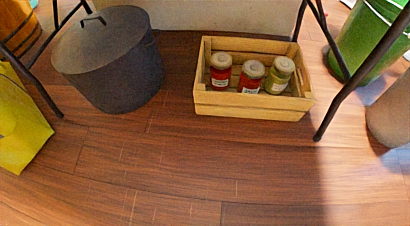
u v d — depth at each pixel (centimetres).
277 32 81.5
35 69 84.9
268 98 47.8
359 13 48.7
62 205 48.9
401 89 39.9
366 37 49.2
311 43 79.3
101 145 59.3
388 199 41.9
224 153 55.5
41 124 56.8
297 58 57.6
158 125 61.9
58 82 77.2
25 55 94.0
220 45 64.4
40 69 84.2
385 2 38.0
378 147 51.0
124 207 48.6
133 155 56.9
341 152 51.9
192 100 66.2
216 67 55.7
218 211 47.0
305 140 55.4
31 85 78.5
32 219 46.1
